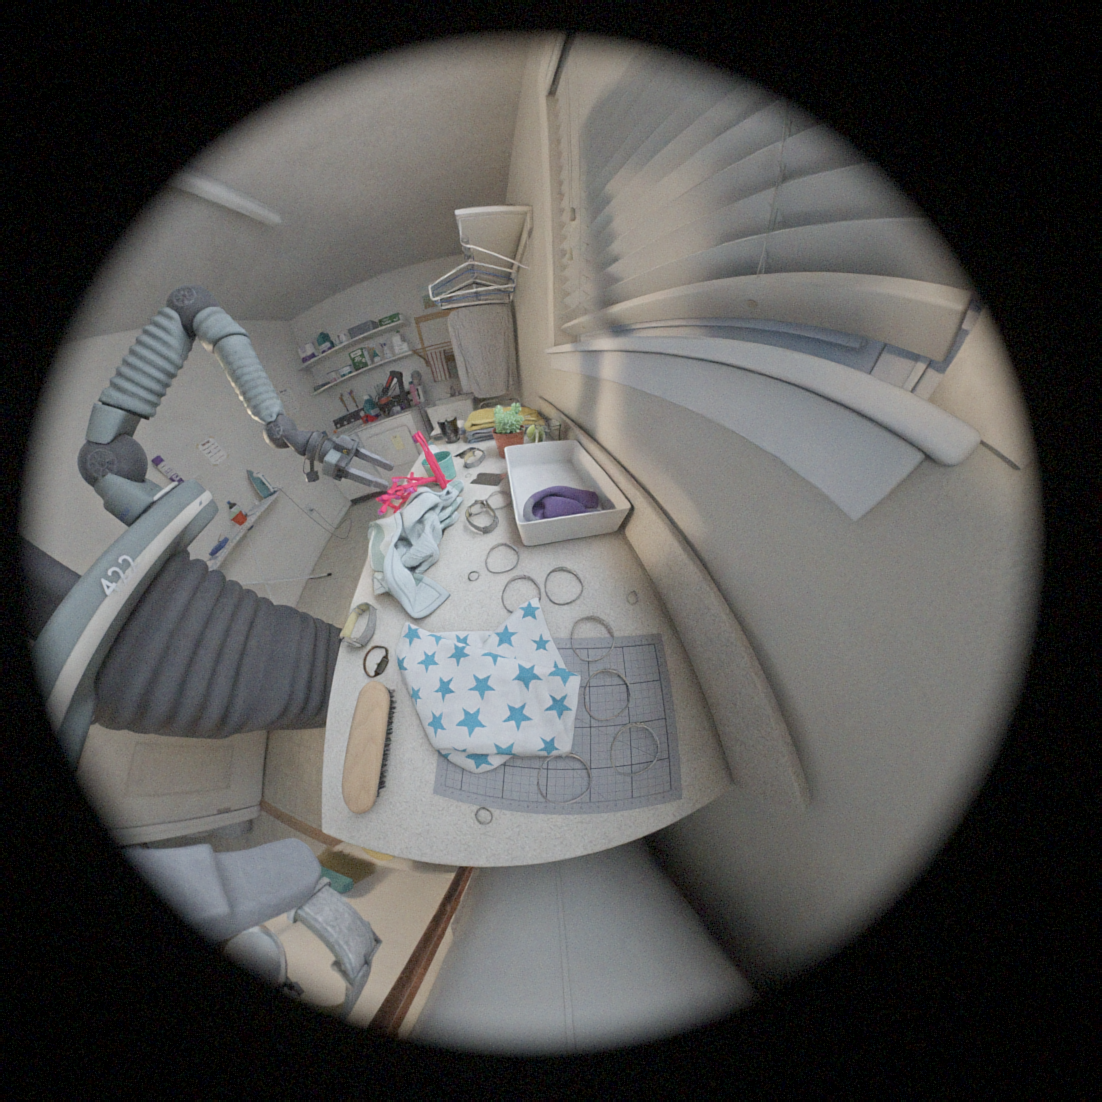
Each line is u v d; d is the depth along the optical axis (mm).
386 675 213
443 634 249
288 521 1205
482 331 1034
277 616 258
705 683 172
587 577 307
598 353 299
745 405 104
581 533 344
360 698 161
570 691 175
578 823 102
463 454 636
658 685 191
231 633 145
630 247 135
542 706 175
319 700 240
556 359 520
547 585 302
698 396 148
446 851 77
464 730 150
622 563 319
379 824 84
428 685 189
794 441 75
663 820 88
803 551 87
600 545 347
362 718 146
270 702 154
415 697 182
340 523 1899
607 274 202
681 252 89
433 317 1298
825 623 66
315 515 1550
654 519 264
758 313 70
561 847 85
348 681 200
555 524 309
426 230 476
